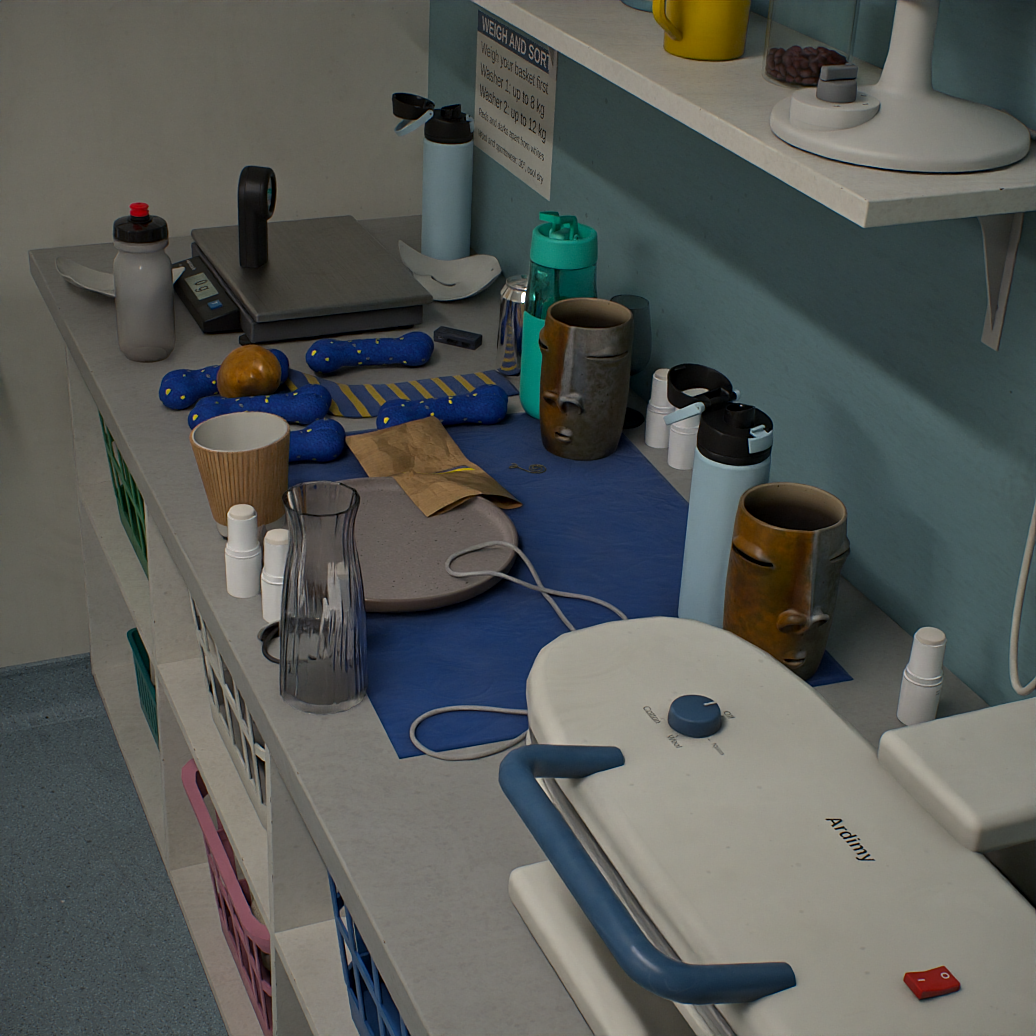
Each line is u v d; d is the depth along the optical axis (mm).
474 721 1587
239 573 1744
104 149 2625
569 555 1865
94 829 2769
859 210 1308
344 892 1413
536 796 1180
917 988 1068
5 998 2437
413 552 1832
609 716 1322
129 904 2618
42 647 2972
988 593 1629
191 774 2304
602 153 2239
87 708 3046
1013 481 1571
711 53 1648
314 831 1478
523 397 2156
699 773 1264
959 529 1656
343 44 2695
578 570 1837
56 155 2601
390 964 1316
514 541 1835
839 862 1182
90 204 2655
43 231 2646
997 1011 1064
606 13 1817
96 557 2858
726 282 1994
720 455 1647
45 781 2871
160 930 2572
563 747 1252
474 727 1579
